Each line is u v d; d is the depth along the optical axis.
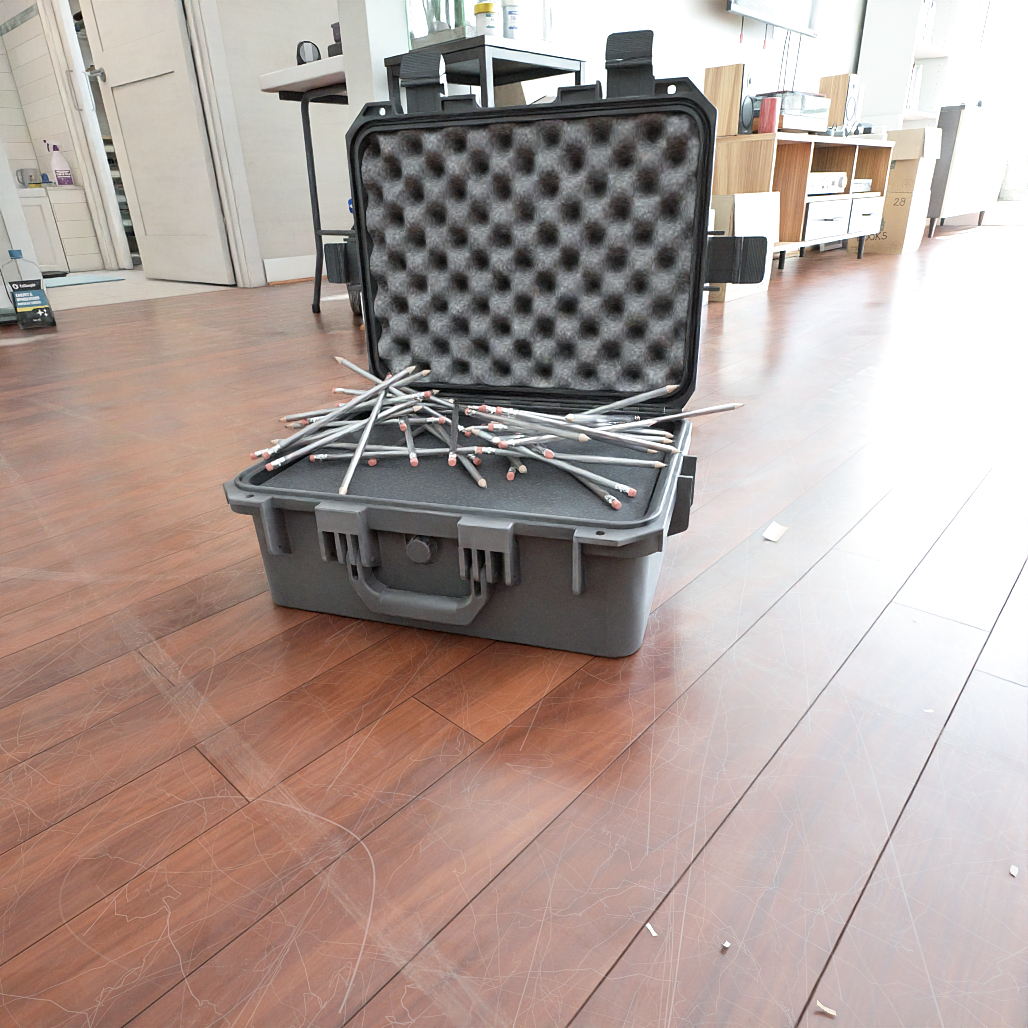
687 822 0.448
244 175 3.213
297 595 0.685
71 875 0.427
